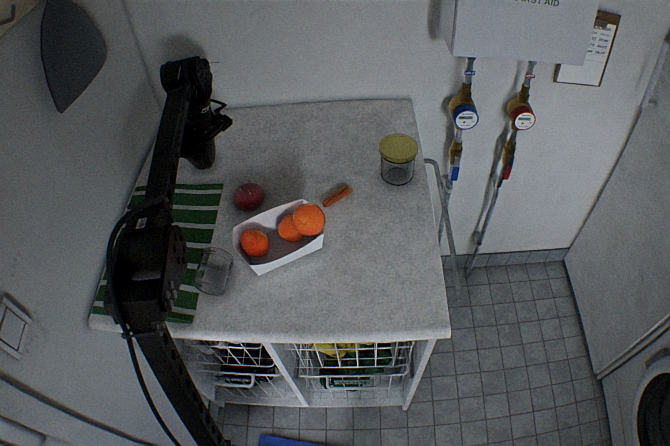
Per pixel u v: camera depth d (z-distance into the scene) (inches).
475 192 55.57
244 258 29.73
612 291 50.69
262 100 43.88
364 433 53.33
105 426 27.88
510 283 67.63
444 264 69.31
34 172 22.94
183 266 19.68
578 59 32.01
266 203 35.01
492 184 54.28
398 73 41.28
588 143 47.74
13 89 19.86
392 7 35.39
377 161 37.55
